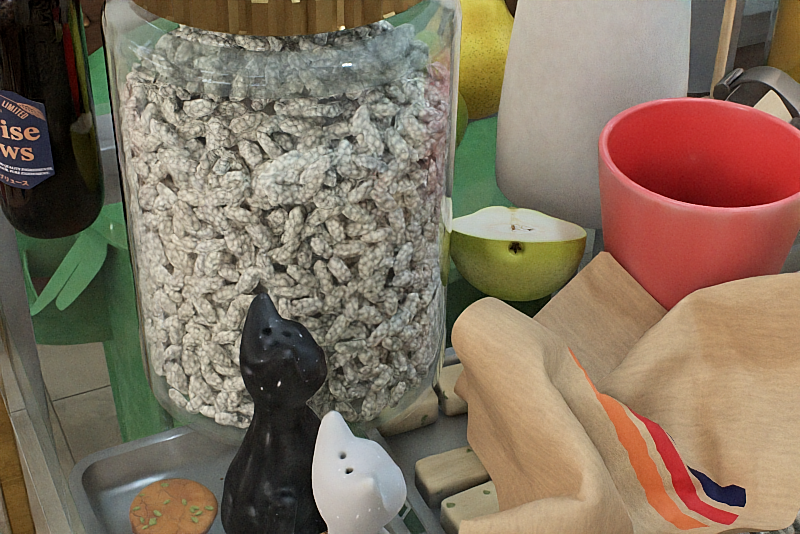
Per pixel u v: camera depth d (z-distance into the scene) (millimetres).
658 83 699
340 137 533
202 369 576
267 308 494
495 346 538
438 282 585
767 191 665
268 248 534
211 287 544
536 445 530
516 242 649
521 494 555
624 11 672
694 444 589
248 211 518
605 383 588
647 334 598
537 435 526
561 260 651
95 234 1239
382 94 539
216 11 473
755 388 574
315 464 445
